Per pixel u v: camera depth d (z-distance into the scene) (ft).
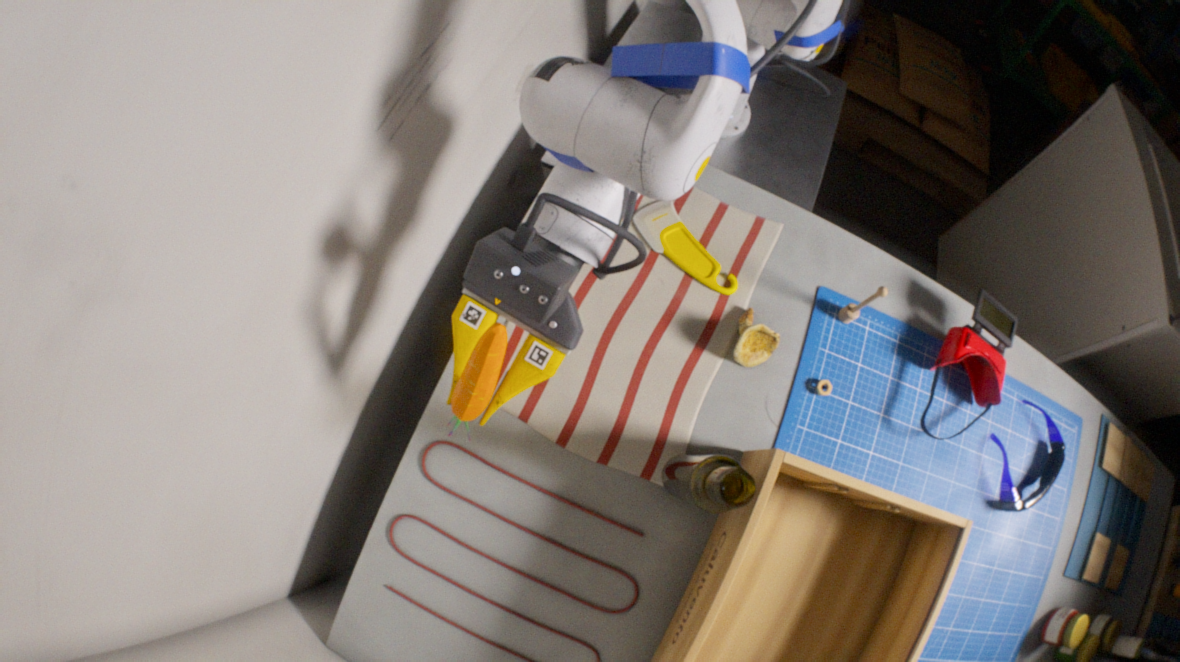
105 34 0.428
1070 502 1.734
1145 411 2.292
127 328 0.787
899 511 1.636
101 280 0.673
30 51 0.274
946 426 1.870
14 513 0.443
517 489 1.879
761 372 1.960
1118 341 1.895
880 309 2.007
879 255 2.064
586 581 1.793
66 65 0.374
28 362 0.497
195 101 0.745
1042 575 1.647
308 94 1.073
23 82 0.292
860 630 1.660
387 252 1.834
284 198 1.178
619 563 1.807
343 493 2.233
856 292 2.027
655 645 1.724
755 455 1.706
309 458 1.820
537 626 1.752
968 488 1.799
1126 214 1.857
